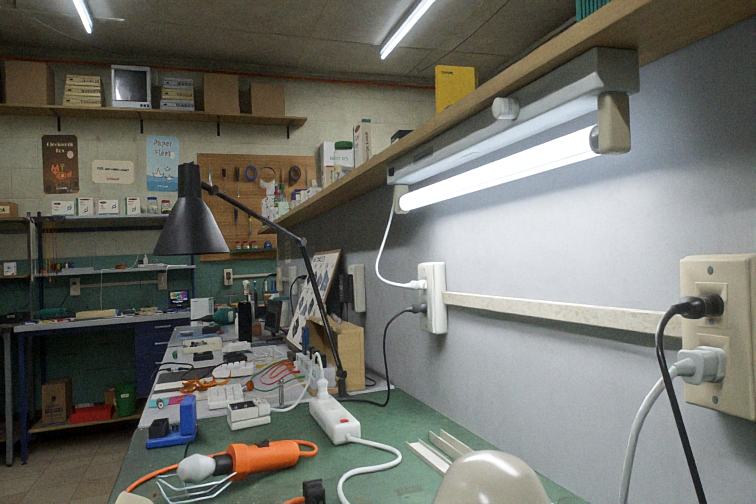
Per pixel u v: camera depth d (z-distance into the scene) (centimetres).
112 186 466.6
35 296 444.6
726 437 52.7
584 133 58.4
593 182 69.2
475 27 454.0
